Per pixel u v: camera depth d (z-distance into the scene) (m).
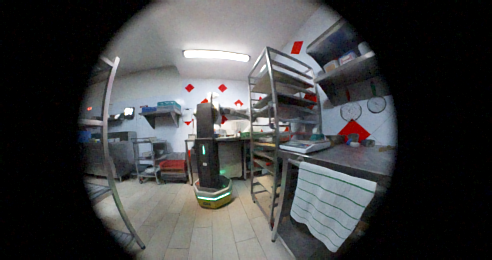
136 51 0.963
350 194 0.110
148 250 0.290
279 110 0.692
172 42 0.852
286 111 0.715
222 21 0.689
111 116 1.227
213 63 1.511
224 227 0.666
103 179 0.878
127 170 1.203
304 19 0.533
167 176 1.340
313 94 0.706
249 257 0.378
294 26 0.666
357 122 0.418
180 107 1.831
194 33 0.804
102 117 0.245
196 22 0.650
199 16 0.581
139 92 1.573
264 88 0.891
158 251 0.315
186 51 1.069
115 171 0.920
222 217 0.795
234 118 2.216
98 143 0.789
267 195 1.154
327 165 0.214
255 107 0.960
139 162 1.602
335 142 0.517
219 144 1.551
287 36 0.846
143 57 1.181
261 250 0.424
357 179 0.104
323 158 0.242
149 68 1.570
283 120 0.604
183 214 0.771
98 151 0.791
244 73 1.911
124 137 1.293
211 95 1.163
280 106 0.596
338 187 0.139
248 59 1.361
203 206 0.950
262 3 0.459
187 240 0.480
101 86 1.131
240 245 0.481
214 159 0.998
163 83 1.742
